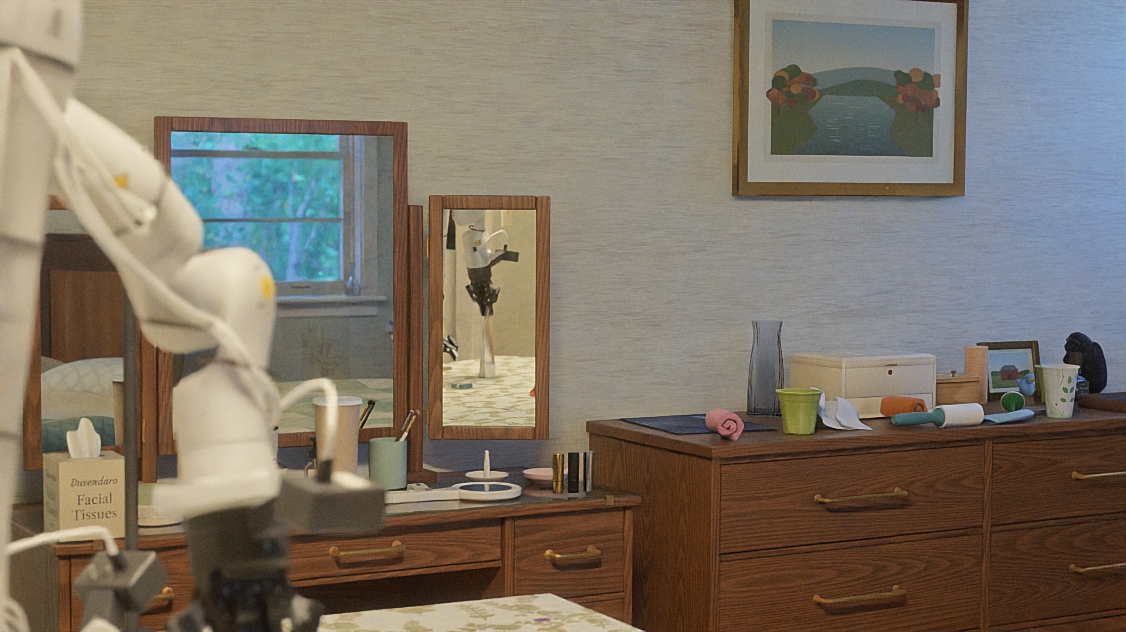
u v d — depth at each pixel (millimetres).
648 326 4292
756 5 4356
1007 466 4216
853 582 4029
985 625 4213
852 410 4191
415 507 3616
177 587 3330
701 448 3853
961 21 4635
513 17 4083
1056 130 4840
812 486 3963
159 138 3639
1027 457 4243
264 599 1532
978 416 4171
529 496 3751
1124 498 4393
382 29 3939
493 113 4073
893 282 4618
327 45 3883
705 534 3864
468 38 4034
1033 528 4267
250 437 1538
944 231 4685
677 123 4296
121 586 1734
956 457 4144
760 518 3904
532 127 4120
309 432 3823
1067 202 4872
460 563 3620
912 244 4639
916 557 4107
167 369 3674
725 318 4390
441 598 3866
